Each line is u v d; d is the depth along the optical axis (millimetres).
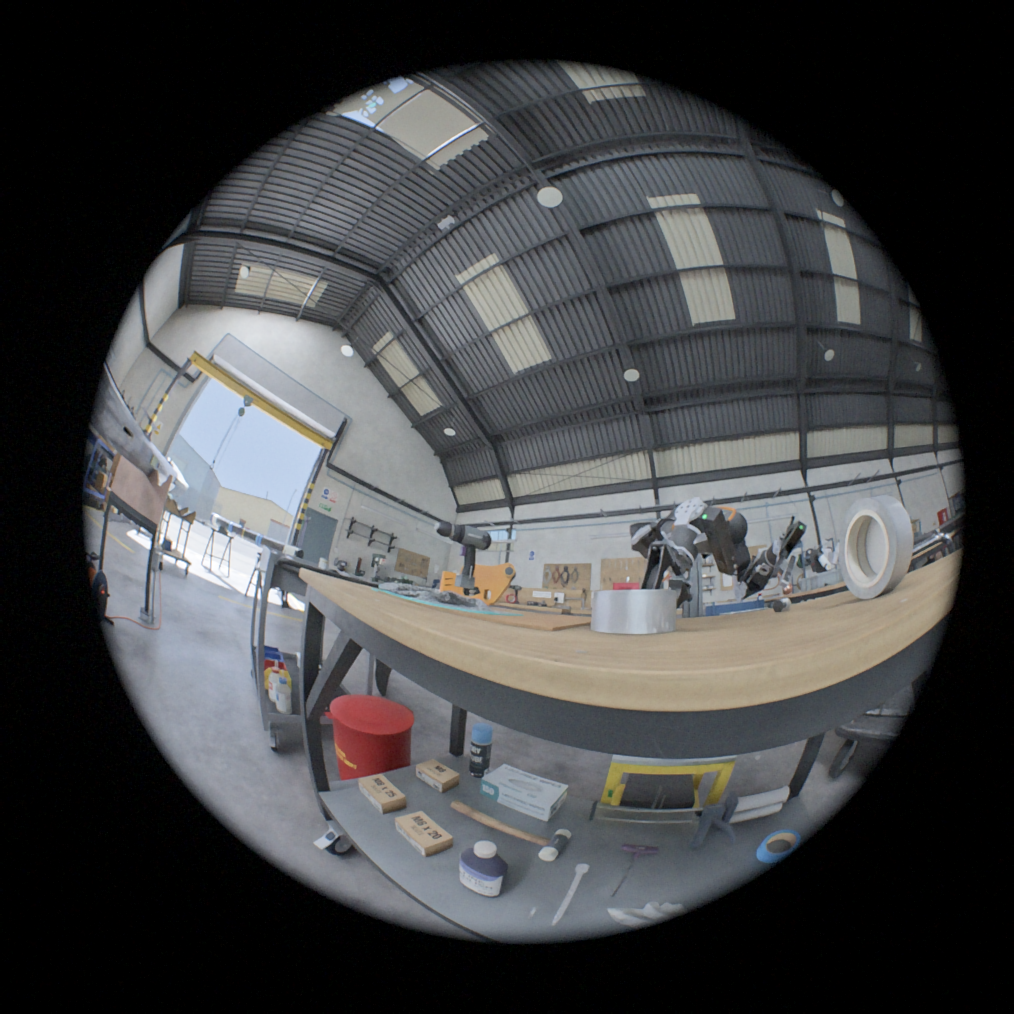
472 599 424
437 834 180
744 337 3363
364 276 3628
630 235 2746
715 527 288
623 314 4119
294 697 621
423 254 3706
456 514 9615
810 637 69
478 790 408
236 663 682
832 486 3179
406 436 7876
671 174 1252
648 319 4019
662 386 5110
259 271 1850
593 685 99
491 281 4194
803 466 3749
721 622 289
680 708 74
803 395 3385
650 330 4190
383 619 194
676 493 5794
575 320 4527
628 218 2440
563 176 1962
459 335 5364
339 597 257
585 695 99
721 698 66
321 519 5206
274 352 3741
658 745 81
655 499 6039
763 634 124
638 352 4681
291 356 4226
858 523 113
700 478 5465
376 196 1783
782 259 1503
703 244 2280
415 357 6058
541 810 313
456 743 603
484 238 3358
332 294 3981
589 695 98
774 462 4420
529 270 3867
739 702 60
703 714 77
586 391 5855
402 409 7690
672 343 4224
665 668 91
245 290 1999
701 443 5357
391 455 7324
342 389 5792
